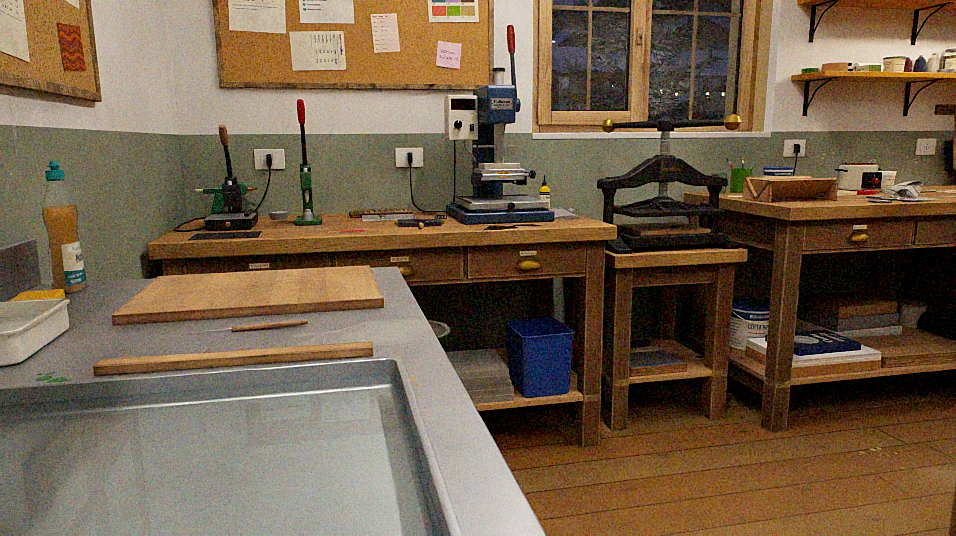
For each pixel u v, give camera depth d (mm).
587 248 2333
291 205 2721
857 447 2471
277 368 635
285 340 889
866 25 3155
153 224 2146
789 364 2555
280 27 2576
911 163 3356
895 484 2205
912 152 3346
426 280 2226
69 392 597
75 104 1531
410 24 2682
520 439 2561
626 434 2597
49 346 871
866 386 3079
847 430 2616
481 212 2367
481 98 2502
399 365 636
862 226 2514
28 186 1271
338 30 2626
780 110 3137
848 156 3267
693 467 2330
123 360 775
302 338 898
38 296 1019
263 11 2552
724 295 2630
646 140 3015
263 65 2588
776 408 2580
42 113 1351
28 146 1280
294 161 2692
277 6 2560
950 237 2616
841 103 3203
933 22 3233
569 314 3032
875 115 3258
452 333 2979
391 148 2768
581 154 2958
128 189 1899
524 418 2754
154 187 2181
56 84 1383
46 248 1337
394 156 2777
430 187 2835
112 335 919
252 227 2332
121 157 1850
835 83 3176
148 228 2085
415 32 2692
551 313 2961
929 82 3280
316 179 2724
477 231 2191
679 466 2338
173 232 2217
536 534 446
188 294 1095
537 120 3025
